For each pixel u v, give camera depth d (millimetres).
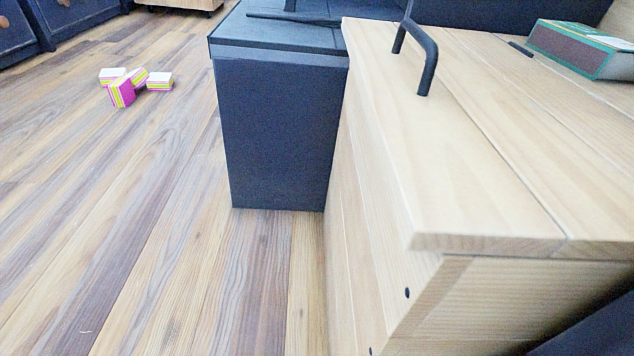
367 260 280
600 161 187
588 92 285
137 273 551
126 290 525
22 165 733
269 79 488
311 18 525
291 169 620
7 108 911
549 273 154
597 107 256
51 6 1243
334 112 532
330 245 545
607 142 208
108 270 550
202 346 470
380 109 211
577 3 423
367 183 299
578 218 144
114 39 1441
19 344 448
